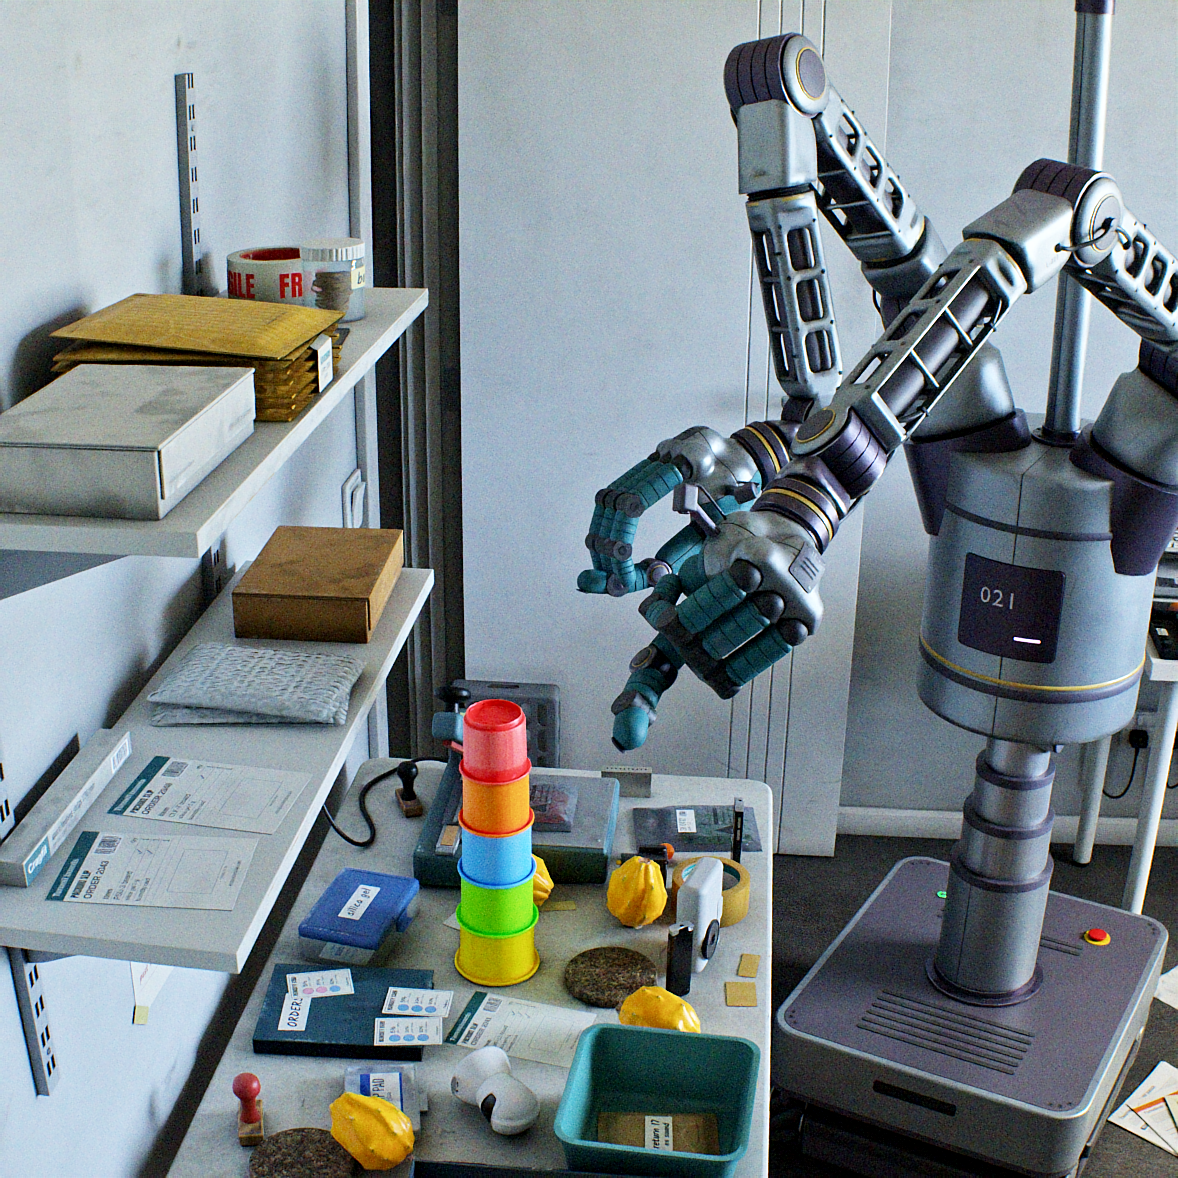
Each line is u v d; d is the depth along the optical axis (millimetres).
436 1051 1781
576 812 2165
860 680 3532
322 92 2107
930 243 2227
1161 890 3409
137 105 1460
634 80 2997
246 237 1828
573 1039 1803
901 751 3584
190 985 1748
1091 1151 2632
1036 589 2239
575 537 3350
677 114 3012
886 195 2172
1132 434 2159
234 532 1854
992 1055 2465
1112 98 3016
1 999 1258
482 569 3400
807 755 3471
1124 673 2317
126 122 1437
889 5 2888
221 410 1136
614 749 3519
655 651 1553
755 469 2027
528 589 3405
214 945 1146
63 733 1381
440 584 3458
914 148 3104
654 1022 1746
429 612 3498
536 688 3446
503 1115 1619
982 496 2247
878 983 2656
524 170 3085
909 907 2871
